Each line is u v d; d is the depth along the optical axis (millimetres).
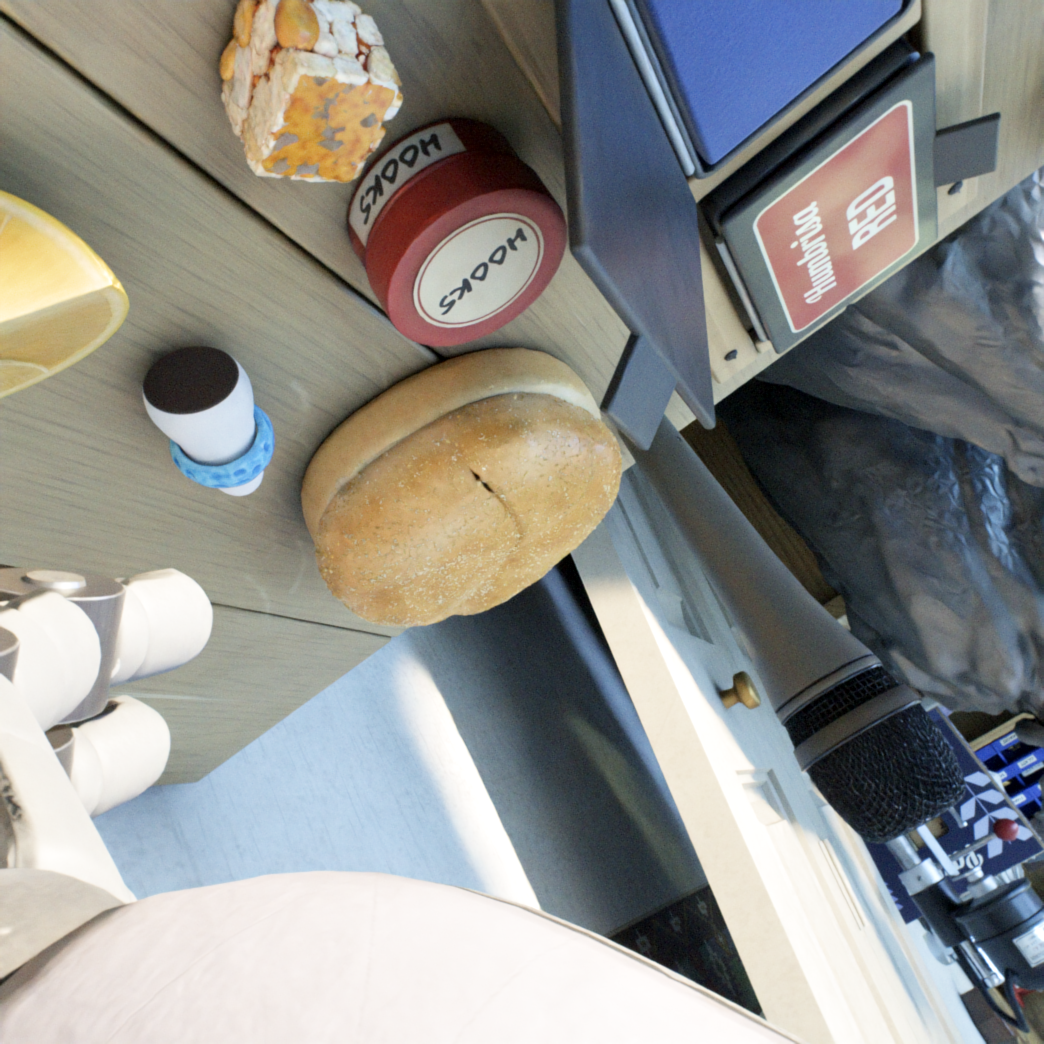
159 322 242
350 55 187
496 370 308
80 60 184
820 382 772
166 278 232
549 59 225
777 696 356
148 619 100
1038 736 982
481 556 323
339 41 187
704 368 261
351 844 606
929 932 1794
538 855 822
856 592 1015
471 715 880
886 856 1790
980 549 940
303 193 231
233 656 410
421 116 230
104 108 194
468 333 260
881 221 341
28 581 93
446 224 223
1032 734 988
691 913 1061
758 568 369
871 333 712
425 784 730
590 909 845
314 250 247
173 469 290
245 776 560
